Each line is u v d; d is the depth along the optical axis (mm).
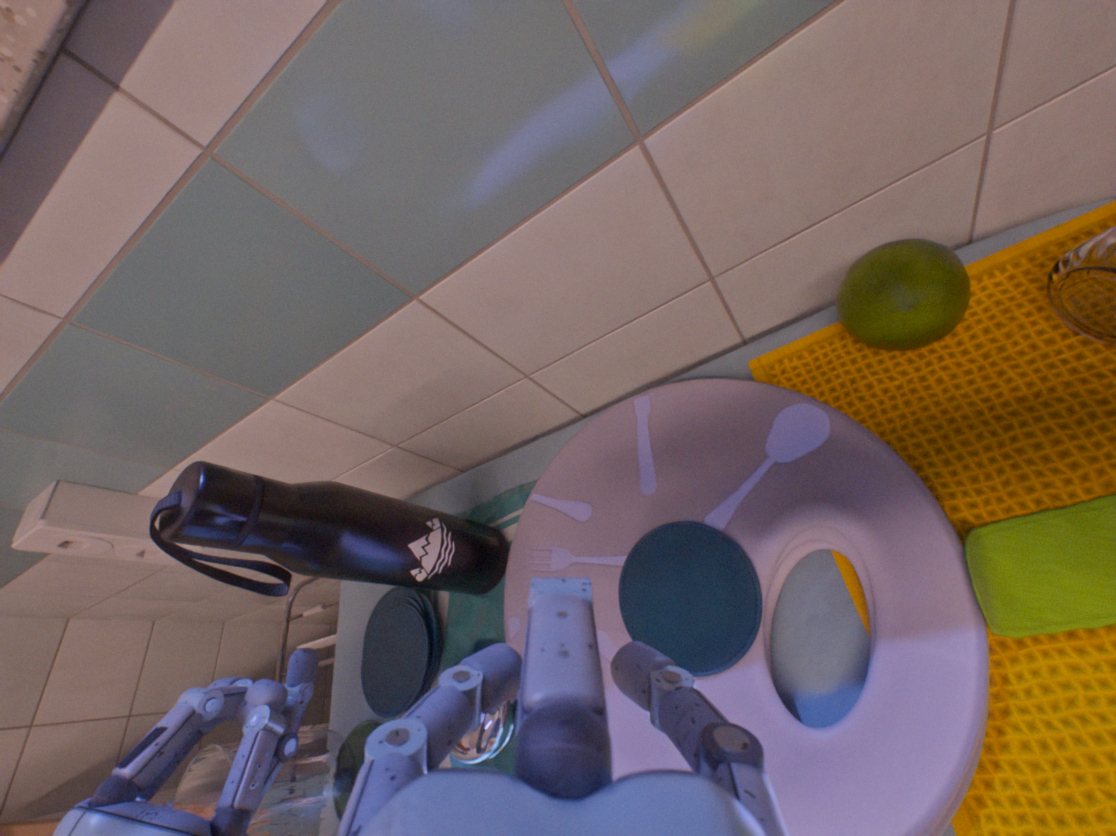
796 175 333
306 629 1378
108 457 506
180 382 422
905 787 237
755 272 410
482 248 348
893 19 258
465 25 233
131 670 1036
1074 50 287
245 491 279
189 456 529
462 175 297
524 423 573
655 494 367
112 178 269
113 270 319
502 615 436
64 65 224
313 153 273
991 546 266
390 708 441
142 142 256
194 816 210
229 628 1219
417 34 233
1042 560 254
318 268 341
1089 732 227
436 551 379
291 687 299
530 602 110
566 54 250
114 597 914
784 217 363
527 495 470
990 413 291
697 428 367
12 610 888
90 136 250
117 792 206
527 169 300
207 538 268
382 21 227
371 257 339
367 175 289
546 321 424
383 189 298
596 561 374
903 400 319
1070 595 244
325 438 536
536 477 473
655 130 292
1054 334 288
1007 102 309
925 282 273
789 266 410
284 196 292
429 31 233
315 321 384
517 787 66
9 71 204
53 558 711
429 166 290
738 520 326
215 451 526
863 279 295
